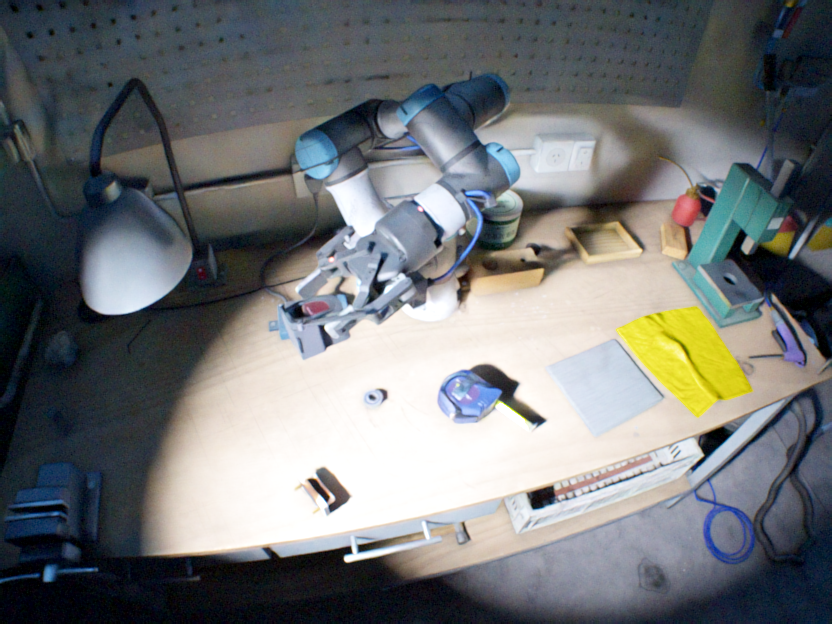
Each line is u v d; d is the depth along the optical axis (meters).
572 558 1.424
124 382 0.827
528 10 0.821
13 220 0.845
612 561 1.410
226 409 0.805
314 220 1.103
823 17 0.950
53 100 0.691
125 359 0.863
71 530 0.577
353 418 0.808
